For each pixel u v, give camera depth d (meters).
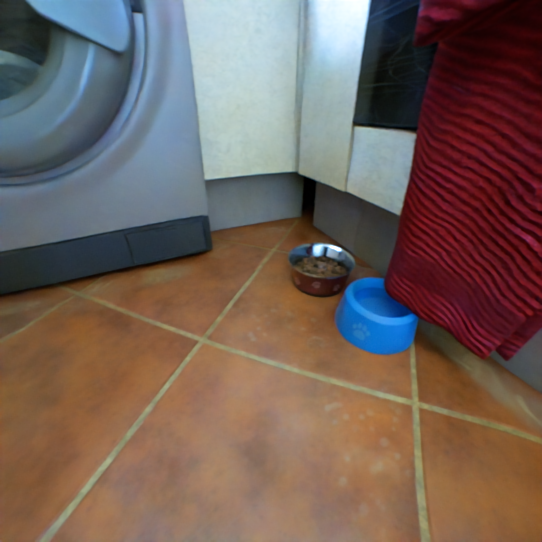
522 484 0.210
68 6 0.247
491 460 0.226
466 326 0.262
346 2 0.341
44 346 0.340
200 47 0.405
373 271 0.520
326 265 0.470
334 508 0.199
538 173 0.177
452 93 0.213
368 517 0.193
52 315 0.396
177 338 0.364
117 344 0.350
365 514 0.195
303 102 0.505
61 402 0.272
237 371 0.320
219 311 0.415
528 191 0.184
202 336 0.371
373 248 0.513
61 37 0.265
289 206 0.727
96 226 0.424
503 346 0.244
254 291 0.461
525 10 0.151
